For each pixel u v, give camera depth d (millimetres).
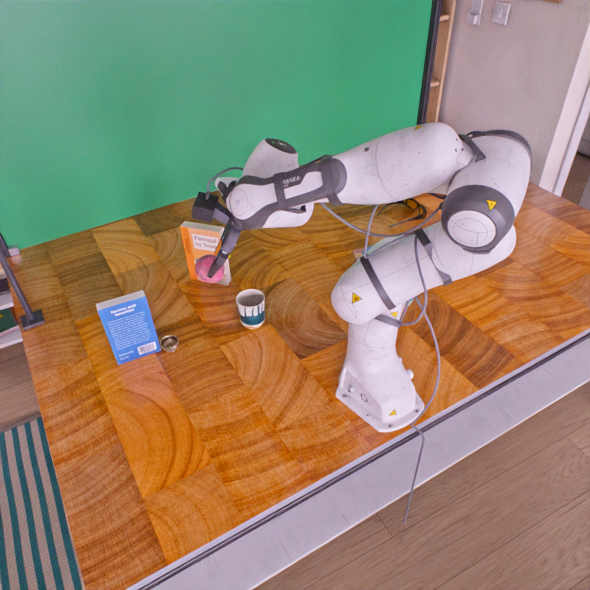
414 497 1802
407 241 948
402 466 1633
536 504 1764
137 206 1945
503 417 1758
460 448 1674
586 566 1606
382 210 1911
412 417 1191
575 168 3591
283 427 1196
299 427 1194
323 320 1468
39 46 1505
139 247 1790
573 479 1828
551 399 1807
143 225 1900
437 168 762
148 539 1009
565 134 2342
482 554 1646
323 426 1193
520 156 770
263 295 1411
